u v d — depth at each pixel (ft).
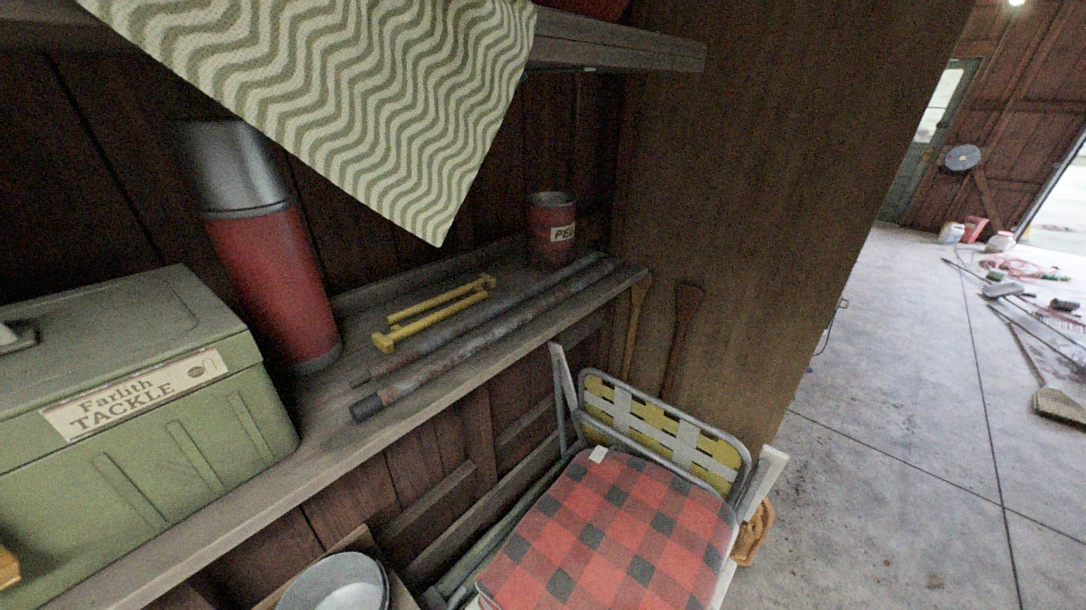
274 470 1.209
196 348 0.961
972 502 5.836
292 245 1.392
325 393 1.510
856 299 11.420
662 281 3.783
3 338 0.902
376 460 2.968
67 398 0.807
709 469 3.363
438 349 1.769
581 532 2.565
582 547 2.478
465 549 4.497
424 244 2.632
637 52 1.472
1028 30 13.458
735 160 2.939
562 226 2.395
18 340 0.921
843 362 8.782
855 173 2.497
